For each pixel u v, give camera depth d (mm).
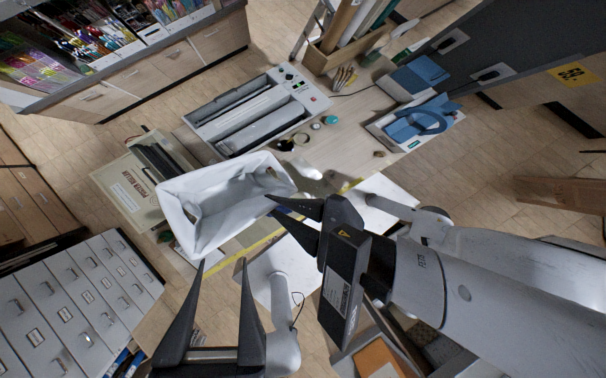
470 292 96
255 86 670
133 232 1478
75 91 1136
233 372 161
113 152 1579
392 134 602
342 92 707
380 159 667
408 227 1365
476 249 144
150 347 1124
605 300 101
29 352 716
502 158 1559
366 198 767
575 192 1219
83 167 1560
